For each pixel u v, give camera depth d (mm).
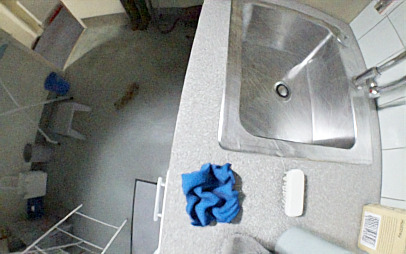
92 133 1192
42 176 1035
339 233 236
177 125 282
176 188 260
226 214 233
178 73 1308
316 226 243
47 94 1151
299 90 488
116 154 1160
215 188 251
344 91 326
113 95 1265
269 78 494
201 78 302
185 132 280
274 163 270
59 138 1176
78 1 1016
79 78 1309
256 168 268
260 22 423
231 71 303
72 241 969
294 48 495
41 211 984
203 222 228
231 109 287
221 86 299
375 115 296
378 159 270
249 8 377
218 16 343
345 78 321
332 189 258
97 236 1007
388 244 145
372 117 295
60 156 1141
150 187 1107
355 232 234
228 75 300
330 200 253
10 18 888
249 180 264
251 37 499
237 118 284
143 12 1291
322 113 419
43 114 1137
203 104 291
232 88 296
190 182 223
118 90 1275
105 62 1343
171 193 258
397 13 166
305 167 268
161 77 1300
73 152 1153
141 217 1056
